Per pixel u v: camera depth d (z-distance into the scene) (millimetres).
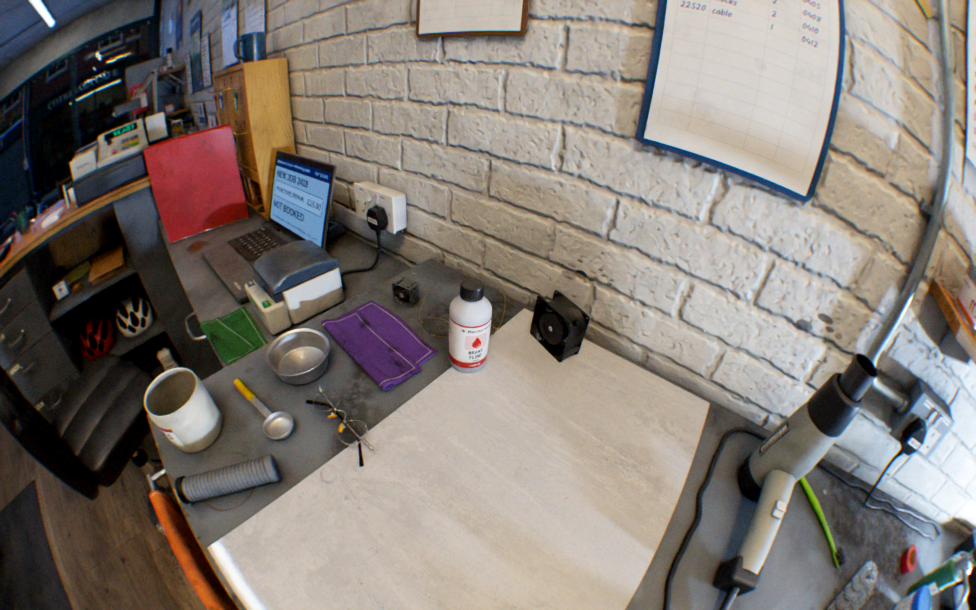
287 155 842
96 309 1180
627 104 390
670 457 393
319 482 345
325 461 371
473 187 615
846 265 281
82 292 863
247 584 231
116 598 446
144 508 880
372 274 793
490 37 456
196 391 336
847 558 202
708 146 342
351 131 766
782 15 207
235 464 321
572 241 536
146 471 799
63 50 1215
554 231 549
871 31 126
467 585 271
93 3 1113
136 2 1846
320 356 505
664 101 351
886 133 182
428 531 315
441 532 315
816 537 257
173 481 302
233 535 271
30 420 296
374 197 738
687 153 364
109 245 1163
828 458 356
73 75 1637
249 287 612
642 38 335
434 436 414
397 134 675
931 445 161
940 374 174
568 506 345
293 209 853
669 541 304
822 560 223
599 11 348
